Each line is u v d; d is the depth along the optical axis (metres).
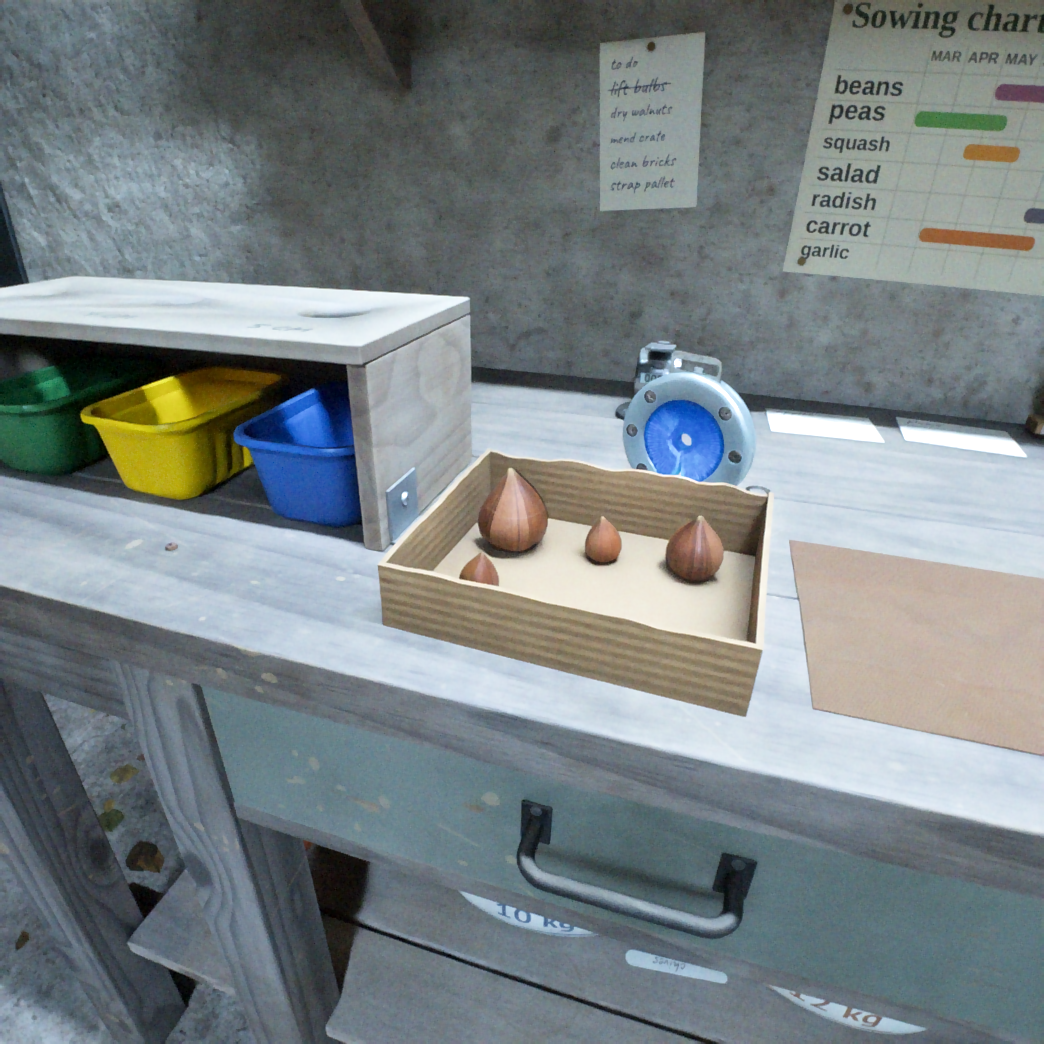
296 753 0.414
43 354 0.577
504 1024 0.691
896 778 0.267
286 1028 0.630
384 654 0.335
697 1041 0.677
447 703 0.310
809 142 0.639
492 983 0.728
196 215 0.882
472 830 0.394
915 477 0.546
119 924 0.751
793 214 0.672
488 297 0.811
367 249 0.831
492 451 0.454
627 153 0.693
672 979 0.733
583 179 0.719
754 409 0.701
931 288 0.663
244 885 0.515
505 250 0.780
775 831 0.284
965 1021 0.345
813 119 0.629
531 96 0.697
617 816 0.350
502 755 0.315
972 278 0.647
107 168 0.891
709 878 0.350
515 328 0.819
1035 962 0.309
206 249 0.901
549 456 0.574
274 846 0.537
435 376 0.461
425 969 0.741
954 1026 0.349
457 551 0.420
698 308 0.743
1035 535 0.462
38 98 0.874
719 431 0.448
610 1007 0.714
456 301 0.484
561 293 0.782
